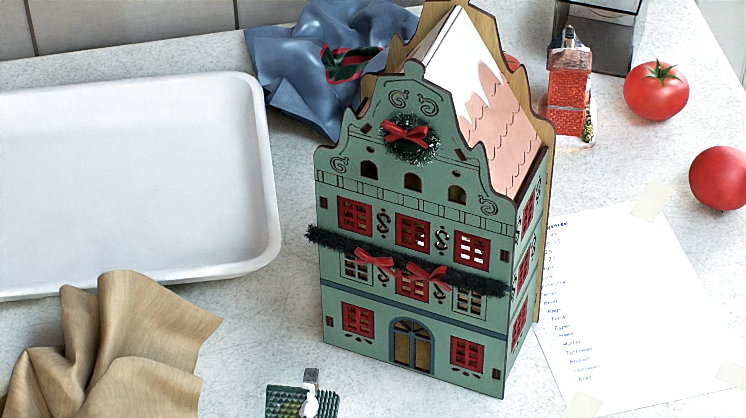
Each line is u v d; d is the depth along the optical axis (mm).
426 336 1199
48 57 1507
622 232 1336
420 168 1073
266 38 1426
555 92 1374
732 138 1418
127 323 1197
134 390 1163
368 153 1083
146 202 1365
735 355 1241
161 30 1633
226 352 1249
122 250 1325
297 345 1254
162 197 1369
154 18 1620
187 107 1440
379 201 1112
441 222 1101
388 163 1082
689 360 1238
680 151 1407
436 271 1116
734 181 1317
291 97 1404
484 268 1117
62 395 1151
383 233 1134
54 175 1390
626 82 1420
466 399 1214
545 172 1143
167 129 1431
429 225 1109
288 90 1407
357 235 1147
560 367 1234
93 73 1490
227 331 1264
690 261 1313
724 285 1294
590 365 1235
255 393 1220
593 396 1214
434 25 1093
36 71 1492
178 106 1439
